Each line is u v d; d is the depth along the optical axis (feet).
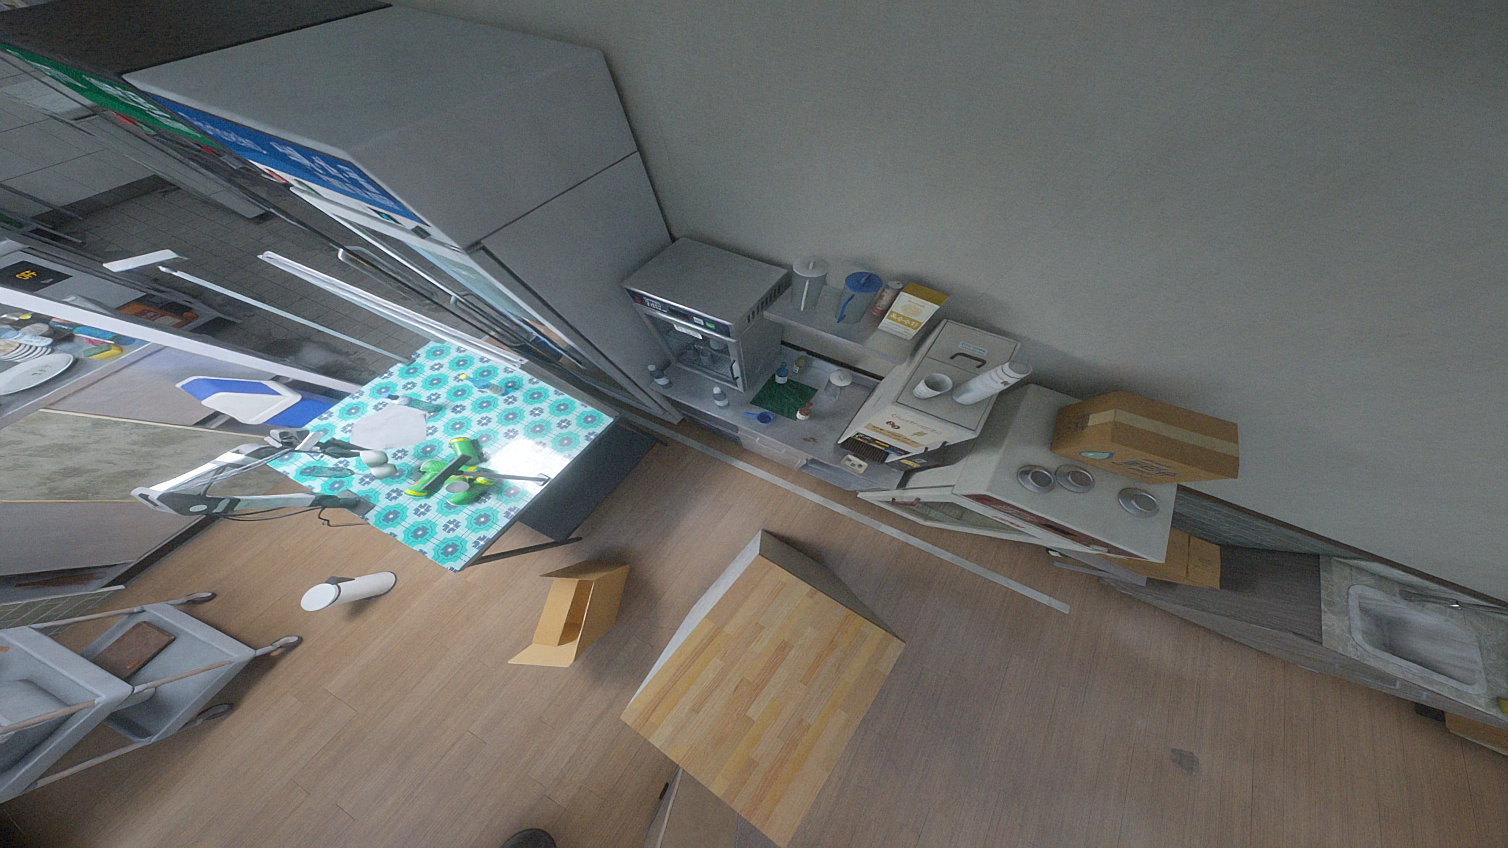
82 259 6.956
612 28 1.986
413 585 5.920
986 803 4.792
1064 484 2.645
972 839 4.629
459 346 5.161
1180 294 2.025
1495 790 4.942
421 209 1.818
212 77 1.800
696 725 2.905
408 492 3.934
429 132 1.672
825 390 4.674
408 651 5.488
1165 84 1.335
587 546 6.259
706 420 5.858
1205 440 2.313
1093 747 5.086
